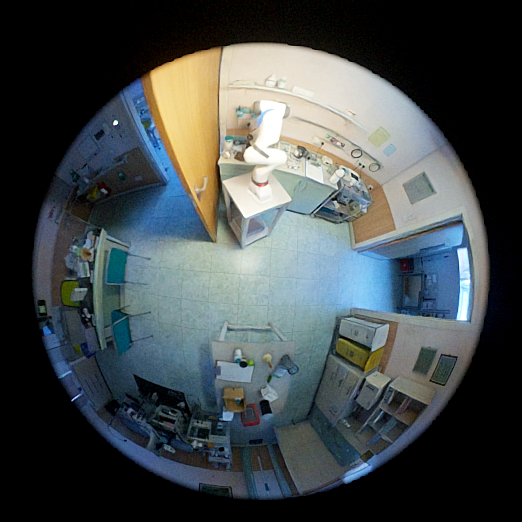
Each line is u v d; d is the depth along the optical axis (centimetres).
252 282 173.5
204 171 78.9
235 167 101.7
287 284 181.2
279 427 139.1
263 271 177.2
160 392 124.5
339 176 96.6
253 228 154.2
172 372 138.5
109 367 98.6
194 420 96.7
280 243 184.8
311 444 77.4
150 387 121.2
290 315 178.1
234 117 67.7
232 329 163.5
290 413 160.9
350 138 69.8
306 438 96.9
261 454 93.0
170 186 163.3
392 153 55.6
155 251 153.3
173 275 156.2
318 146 97.8
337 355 168.7
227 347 89.8
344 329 165.4
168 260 156.4
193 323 155.3
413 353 59.5
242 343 92.1
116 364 108.3
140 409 61.0
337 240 203.9
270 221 185.4
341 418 87.9
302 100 41.4
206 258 166.1
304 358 176.0
